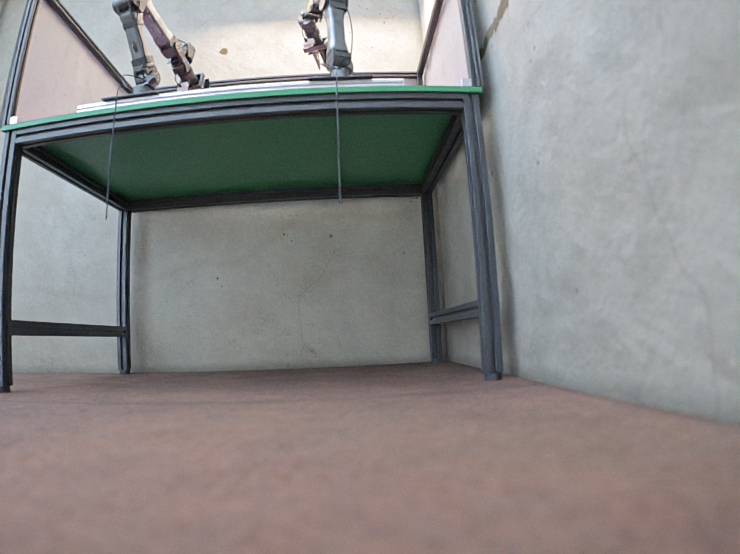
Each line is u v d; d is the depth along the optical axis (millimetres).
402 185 2150
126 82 2056
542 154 1033
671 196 596
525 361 1212
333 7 1398
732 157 469
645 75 618
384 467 476
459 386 1153
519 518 312
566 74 870
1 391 1152
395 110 1318
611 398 773
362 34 2336
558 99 921
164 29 1395
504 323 1375
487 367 1232
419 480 425
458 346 1973
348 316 2194
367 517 338
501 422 668
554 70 921
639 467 387
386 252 2236
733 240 482
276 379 1608
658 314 644
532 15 988
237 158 1711
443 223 2159
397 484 416
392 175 2027
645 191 658
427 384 1245
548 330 1061
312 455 539
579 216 883
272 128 1479
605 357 805
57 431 654
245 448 579
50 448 539
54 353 2081
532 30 1001
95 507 342
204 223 2193
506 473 423
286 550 282
